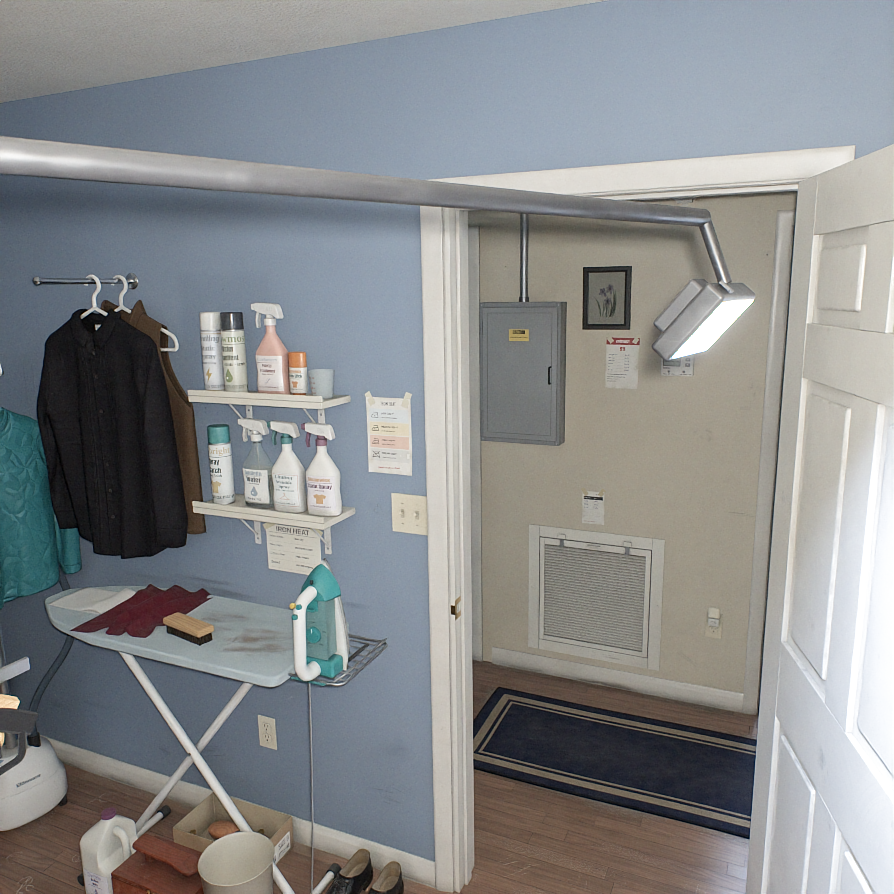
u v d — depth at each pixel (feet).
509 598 12.073
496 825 8.648
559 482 11.350
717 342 10.060
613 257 10.398
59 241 8.222
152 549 7.754
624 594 11.345
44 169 1.117
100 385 7.615
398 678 7.486
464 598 7.156
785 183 5.347
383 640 6.784
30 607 9.650
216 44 6.373
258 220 7.126
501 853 8.218
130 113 7.498
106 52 6.538
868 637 4.087
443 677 7.219
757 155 5.279
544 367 10.772
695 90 5.408
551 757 9.846
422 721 7.467
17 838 8.562
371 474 7.156
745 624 10.624
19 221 8.411
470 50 6.008
